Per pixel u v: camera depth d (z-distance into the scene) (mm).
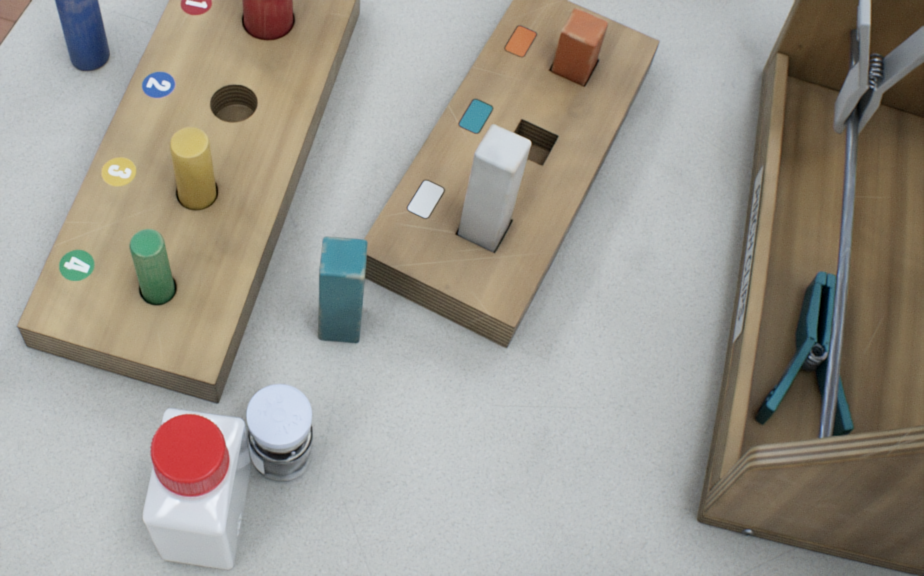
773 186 575
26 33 676
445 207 580
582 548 514
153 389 561
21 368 568
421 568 513
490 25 670
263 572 514
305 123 608
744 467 460
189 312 554
